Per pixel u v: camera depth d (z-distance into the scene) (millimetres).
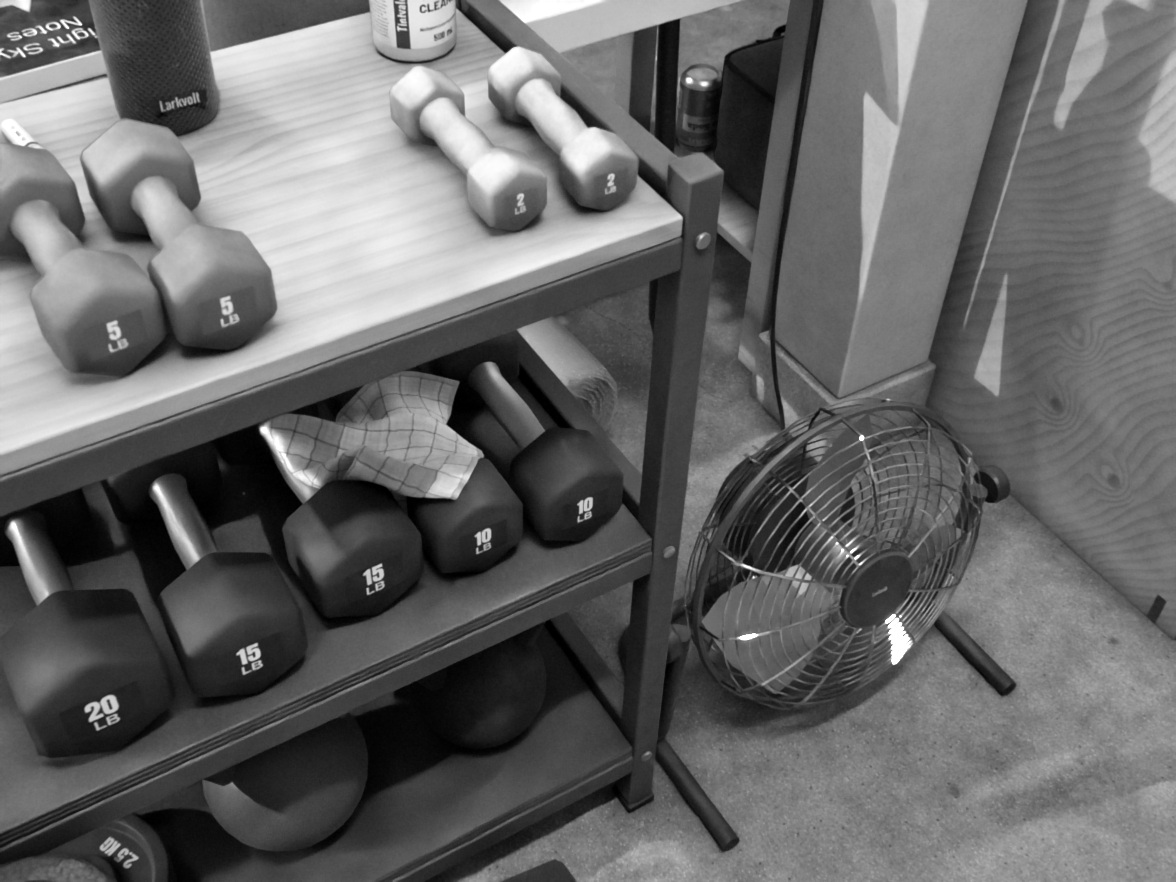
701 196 969
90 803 1044
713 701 1661
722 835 1514
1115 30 1486
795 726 1638
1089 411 1721
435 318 911
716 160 2059
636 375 2072
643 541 1220
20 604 1158
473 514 1129
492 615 1167
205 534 1133
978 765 1606
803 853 1522
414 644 1136
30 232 871
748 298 2012
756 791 1575
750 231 2001
